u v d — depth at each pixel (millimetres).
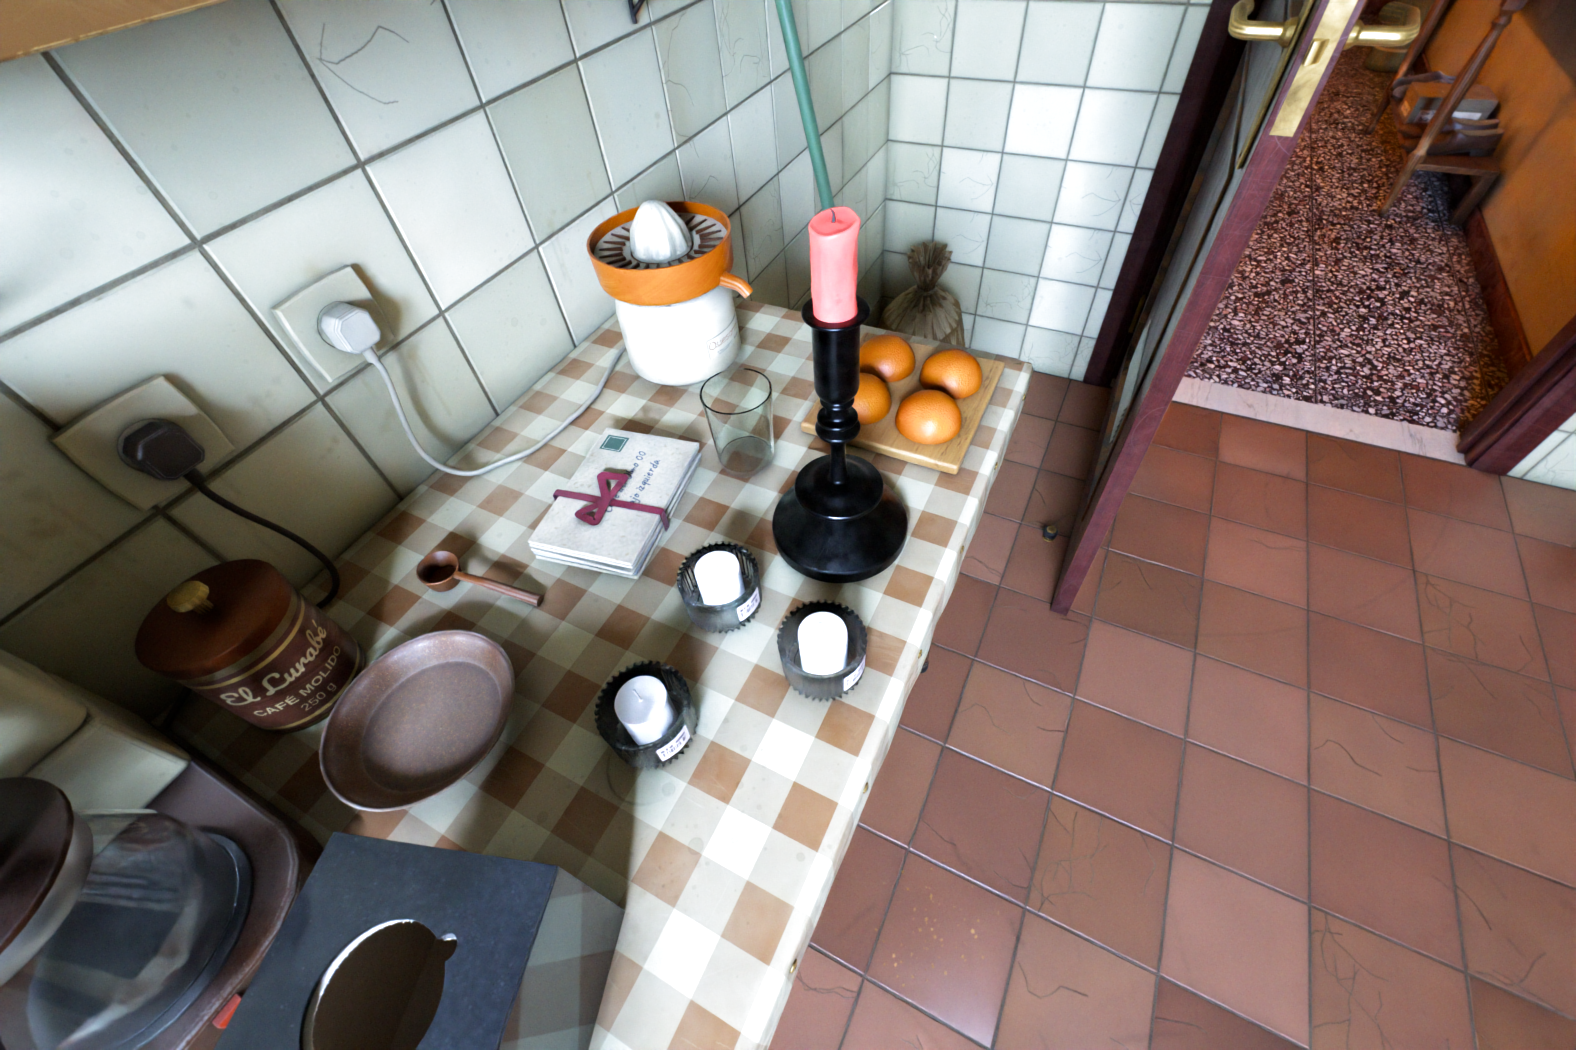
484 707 531
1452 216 2313
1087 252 1637
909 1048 950
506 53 658
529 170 725
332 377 592
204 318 501
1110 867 1084
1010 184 1605
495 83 657
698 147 980
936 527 626
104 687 514
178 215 471
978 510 664
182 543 532
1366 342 1927
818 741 497
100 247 438
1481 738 1176
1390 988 957
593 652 562
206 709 552
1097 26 1319
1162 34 1282
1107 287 1676
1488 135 2239
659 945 418
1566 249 1744
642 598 595
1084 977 990
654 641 565
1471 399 1742
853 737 497
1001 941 1028
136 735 439
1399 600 1367
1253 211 731
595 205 831
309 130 526
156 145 448
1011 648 1357
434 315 674
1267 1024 940
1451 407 1728
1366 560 1437
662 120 892
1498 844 1067
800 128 1239
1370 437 1676
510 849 462
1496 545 1439
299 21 499
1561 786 1116
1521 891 1023
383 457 670
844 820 460
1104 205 1544
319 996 307
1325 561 1442
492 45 642
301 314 553
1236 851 1086
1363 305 2047
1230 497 1579
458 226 668
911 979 1004
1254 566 1447
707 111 973
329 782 477
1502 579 1383
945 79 1507
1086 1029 951
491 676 549
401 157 596
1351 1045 919
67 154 412
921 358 778
